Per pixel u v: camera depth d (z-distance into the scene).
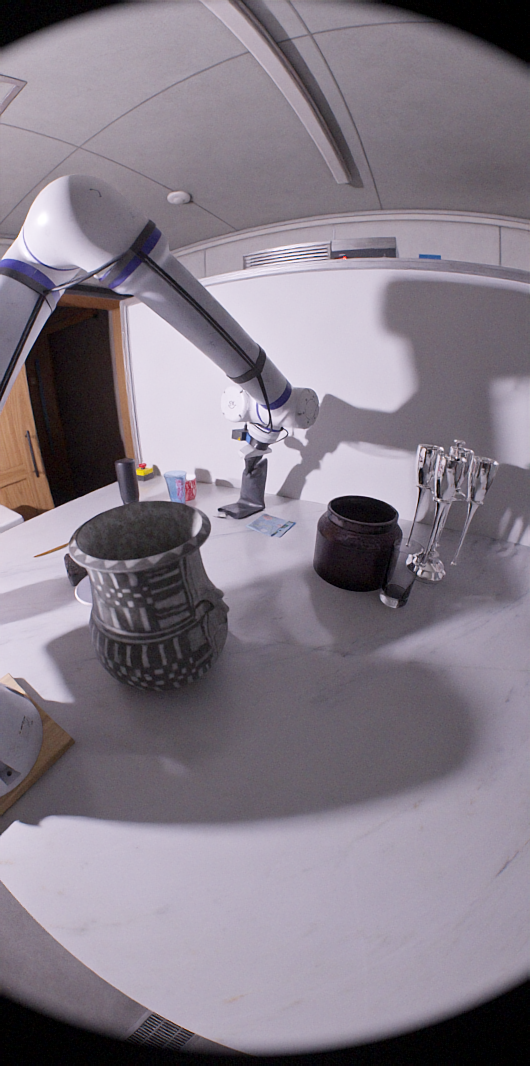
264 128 0.614
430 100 0.347
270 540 0.935
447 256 1.108
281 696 0.467
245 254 1.025
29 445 1.556
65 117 0.411
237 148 0.732
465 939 0.113
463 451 0.684
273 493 1.277
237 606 0.671
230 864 0.241
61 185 0.206
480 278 0.626
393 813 0.283
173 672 0.403
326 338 0.925
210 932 0.165
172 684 0.415
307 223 1.324
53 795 0.291
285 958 0.137
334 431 1.052
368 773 0.340
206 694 0.470
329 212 1.232
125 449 2.842
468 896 0.161
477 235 0.977
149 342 1.236
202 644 0.426
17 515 1.163
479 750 0.337
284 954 0.142
